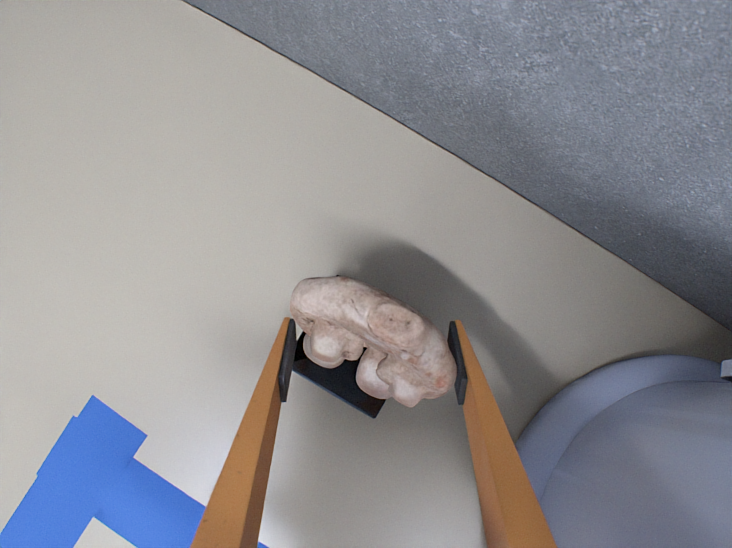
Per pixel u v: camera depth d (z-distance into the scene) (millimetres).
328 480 251
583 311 272
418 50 222
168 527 243
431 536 247
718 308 261
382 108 286
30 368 255
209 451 251
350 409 258
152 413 253
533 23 172
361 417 257
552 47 177
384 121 288
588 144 212
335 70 277
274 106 287
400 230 276
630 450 189
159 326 262
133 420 252
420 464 254
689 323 273
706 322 273
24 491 243
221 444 252
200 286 266
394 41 226
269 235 273
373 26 225
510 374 264
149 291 265
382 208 278
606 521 175
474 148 268
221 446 252
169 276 267
